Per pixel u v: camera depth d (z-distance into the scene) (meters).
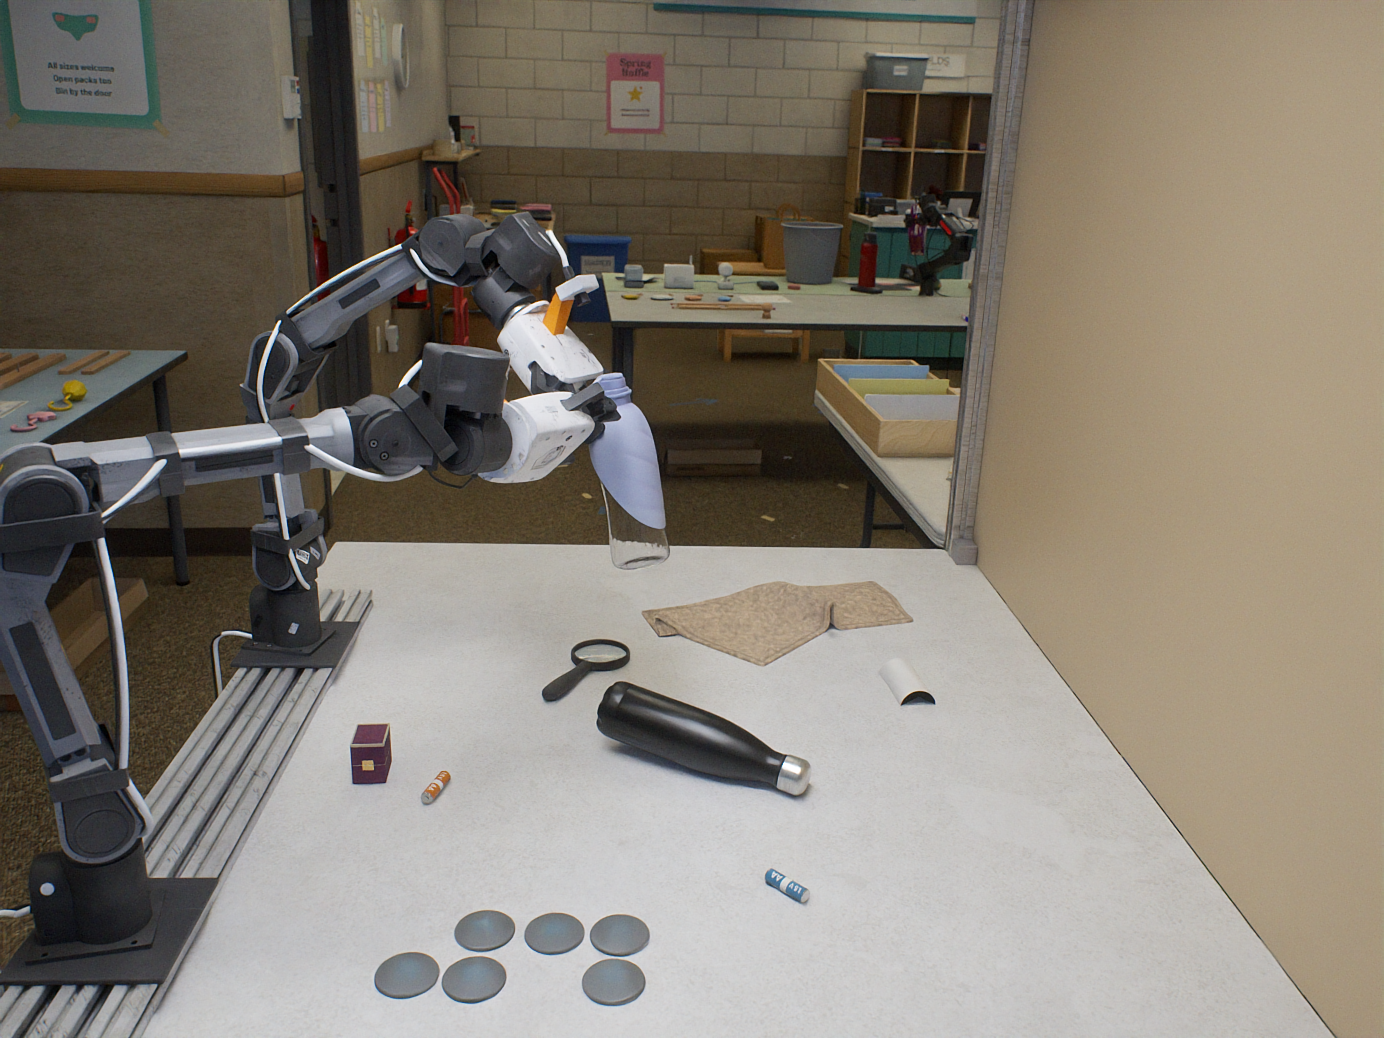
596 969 1.042
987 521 1.994
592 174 8.650
